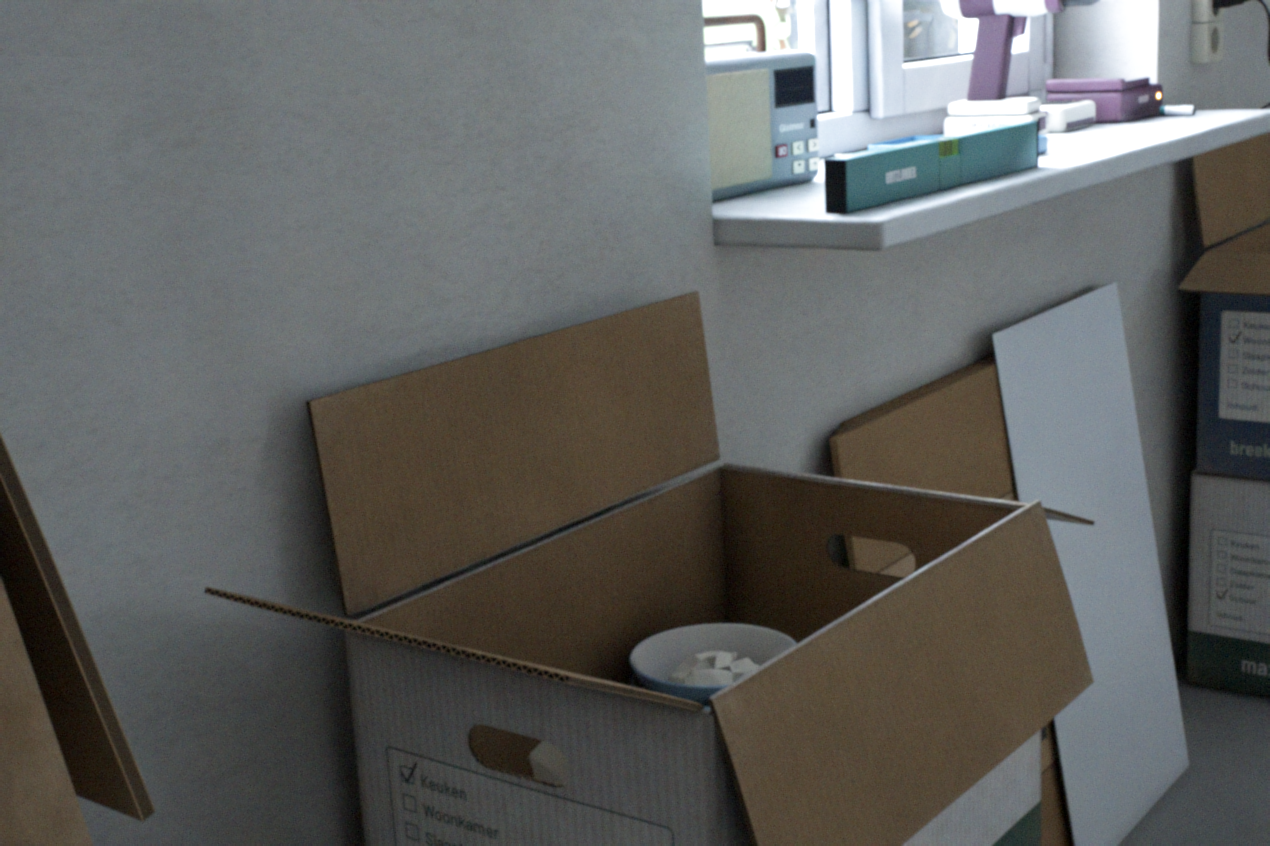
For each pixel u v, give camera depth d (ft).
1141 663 7.973
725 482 5.257
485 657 3.222
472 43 4.439
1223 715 8.897
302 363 4.067
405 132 4.272
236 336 3.897
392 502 4.167
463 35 4.409
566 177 4.803
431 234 4.383
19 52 3.386
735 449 5.652
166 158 3.694
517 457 4.528
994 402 6.980
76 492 3.590
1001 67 7.216
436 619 4.303
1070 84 7.911
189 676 3.882
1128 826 7.734
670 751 3.532
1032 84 8.410
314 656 4.191
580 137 4.836
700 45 5.269
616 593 4.894
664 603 5.092
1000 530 4.447
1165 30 8.483
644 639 5.028
